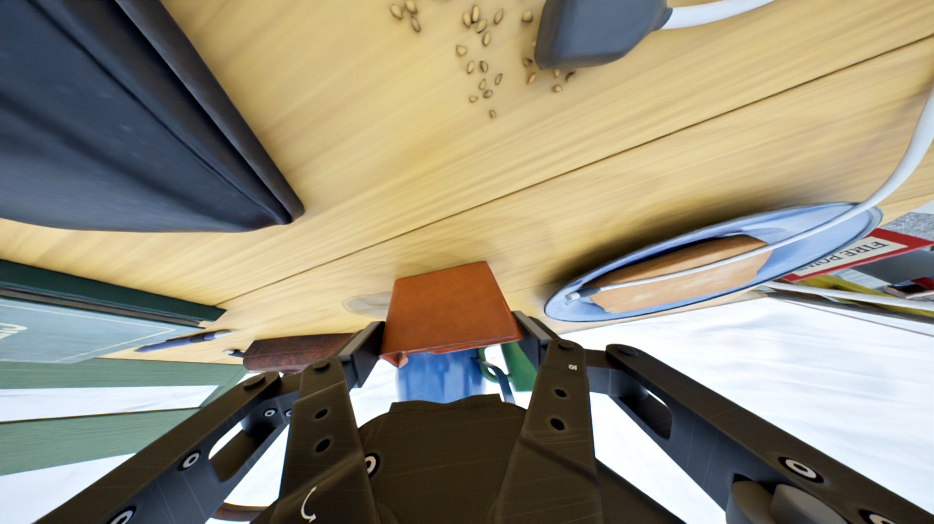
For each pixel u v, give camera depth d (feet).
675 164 0.260
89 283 0.356
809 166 0.281
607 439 1.153
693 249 0.397
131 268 0.344
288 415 0.198
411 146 0.214
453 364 0.715
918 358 1.073
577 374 0.166
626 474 0.964
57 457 0.942
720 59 0.174
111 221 0.179
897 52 0.181
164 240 0.297
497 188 0.268
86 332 0.422
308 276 0.412
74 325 0.388
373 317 0.648
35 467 0.902
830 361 1.203
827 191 0.327
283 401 0.196
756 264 0.421
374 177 0.240
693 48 0.167
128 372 1.103
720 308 2.135
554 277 0.513
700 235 0.331
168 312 0.423
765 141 0.243
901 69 0.192
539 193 0.281
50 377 0.936
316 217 0.284
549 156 0.236
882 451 0.780
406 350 0.298
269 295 0.467
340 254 0.360
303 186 0.242
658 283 0.479
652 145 0.236
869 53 0.179
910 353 1.111
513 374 0.726
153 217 0.179
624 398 0.204
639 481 0.922
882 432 0.833
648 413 0.185
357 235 0.322
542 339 0.253
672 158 0.252
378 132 0.200
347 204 0.270
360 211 0.282
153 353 0.790
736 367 1.347
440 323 0.320
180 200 0.170
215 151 0.165
